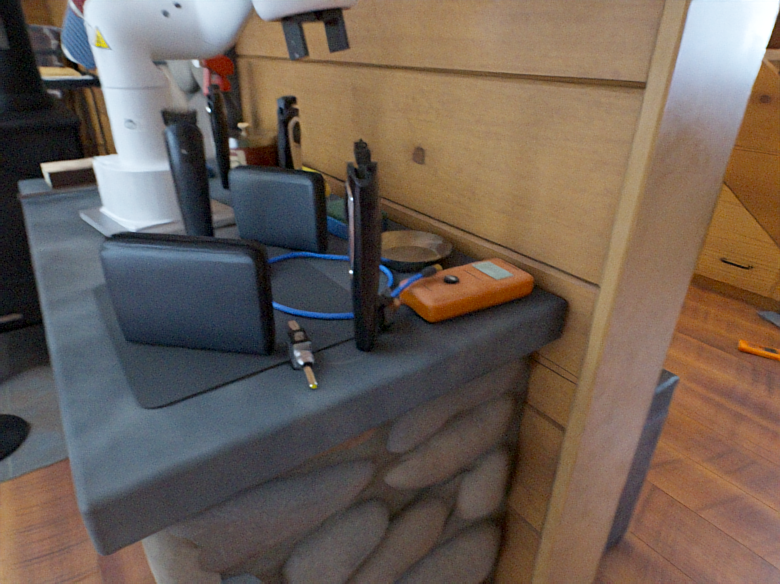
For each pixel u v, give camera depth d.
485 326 0.471
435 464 0.530
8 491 1.172
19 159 1.333
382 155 0.738
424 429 0.486
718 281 2.140
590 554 0.744
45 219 0.736
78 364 0.409
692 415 1.436
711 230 2.091
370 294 0.398
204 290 0.390
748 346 1.732
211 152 1.231
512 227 0.566
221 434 0.338
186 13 0.629
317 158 0.907
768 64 1.801
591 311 0.507
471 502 0.613
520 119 0.519
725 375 1.612
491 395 0.530
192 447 0.327
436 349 0.435
